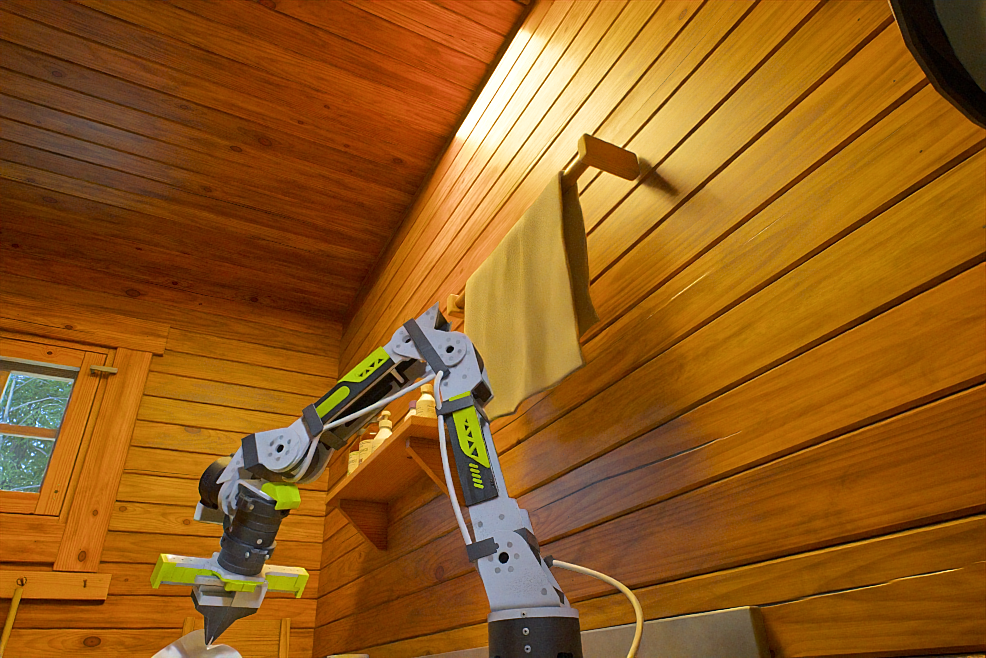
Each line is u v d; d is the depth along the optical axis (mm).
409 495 1540
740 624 610
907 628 496
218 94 1682
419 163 1930
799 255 659
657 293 852
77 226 2122
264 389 2373
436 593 1288
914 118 576
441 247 1701
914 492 512
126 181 1948
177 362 2263
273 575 806
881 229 583
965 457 484
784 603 594
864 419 562
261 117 1754
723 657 620
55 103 1686
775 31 754
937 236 536
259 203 2059
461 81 1676
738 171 762
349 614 1777
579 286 908
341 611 1848
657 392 812
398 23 1523
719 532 679
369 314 2269
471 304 1170
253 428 2283
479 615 1110
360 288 2486
